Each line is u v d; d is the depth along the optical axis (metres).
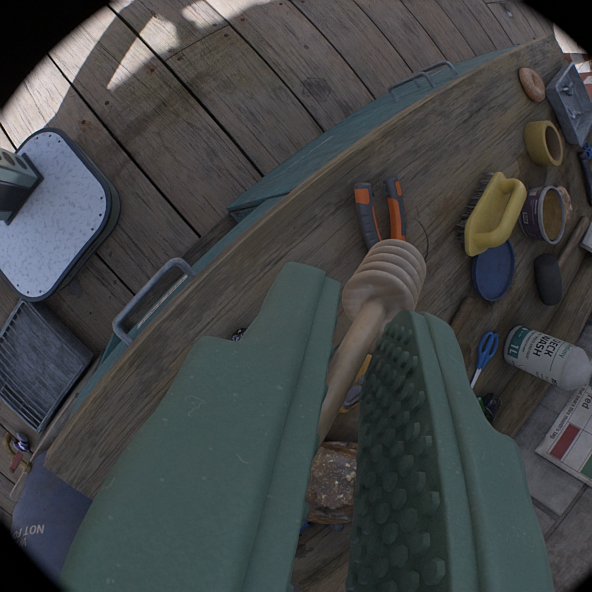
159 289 1.020
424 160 0.438
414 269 0.095
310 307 0.051
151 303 1.019
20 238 0.662
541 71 0.509
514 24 1.451
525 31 1.510
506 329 0.614
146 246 1.072
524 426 0.622
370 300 0.090
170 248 1.110
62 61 0.682
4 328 0.804
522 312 0.627
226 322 0.388
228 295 0.381
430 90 0.571
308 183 0.387
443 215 0.476
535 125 0.490
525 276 0.603
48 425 0.962
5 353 0.883
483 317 0.571
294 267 0.061
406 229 0.455
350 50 1.141
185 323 0.368
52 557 0.322
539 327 0.677
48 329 0.887
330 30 1.076
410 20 1.185
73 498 0.491
